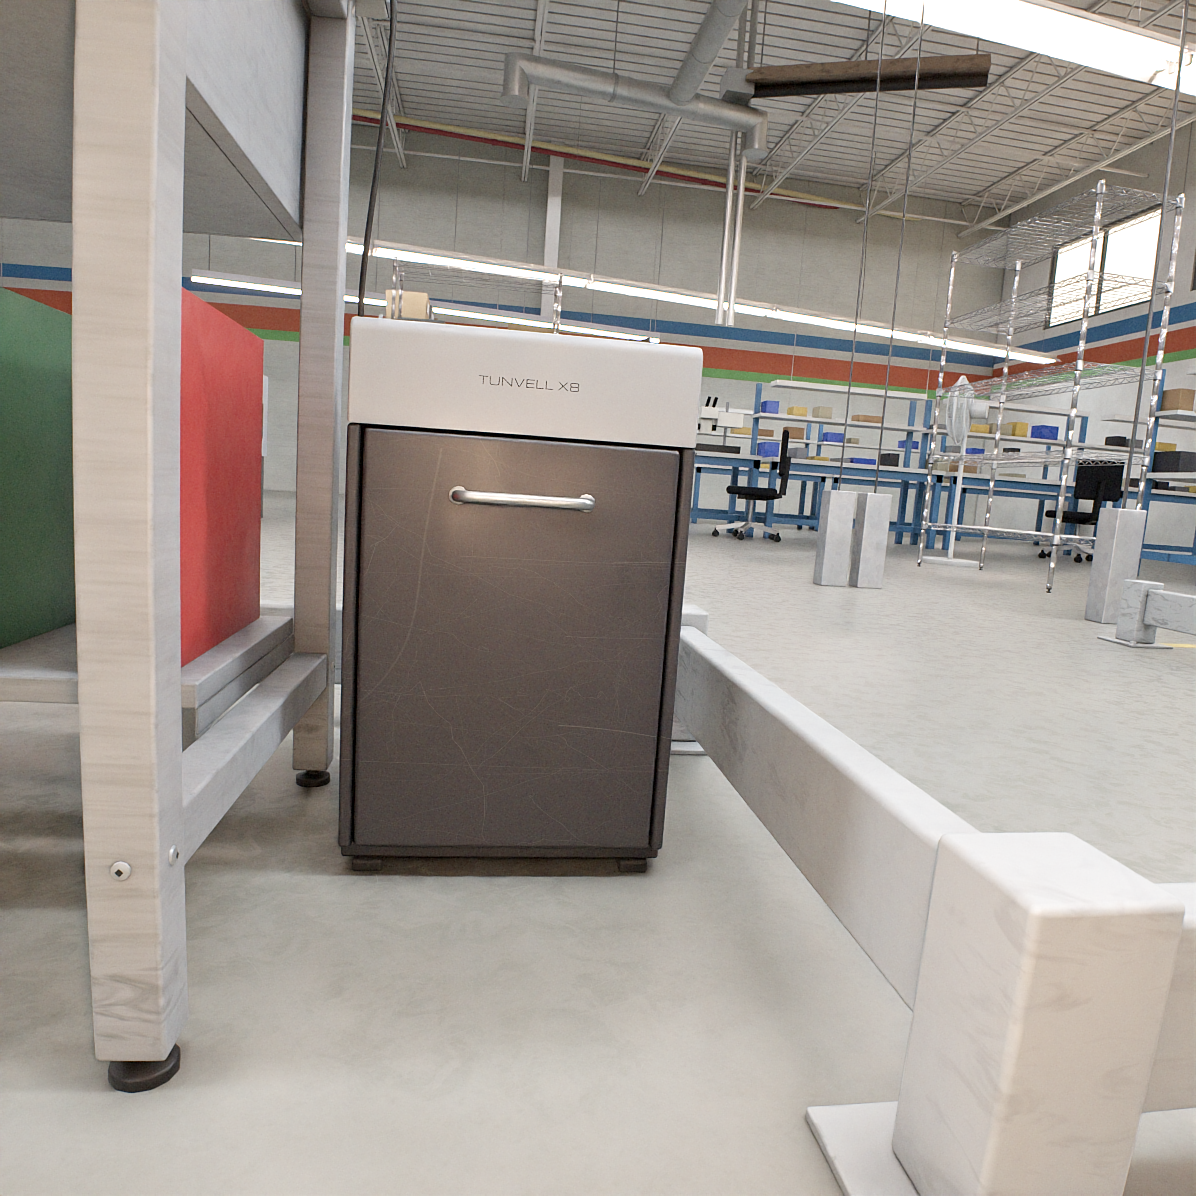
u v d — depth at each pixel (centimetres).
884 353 1335.8
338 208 83.3
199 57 53.4
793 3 813.8
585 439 69.2
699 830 87.7
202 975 56.3
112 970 43.7
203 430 65.8
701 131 1130.4
